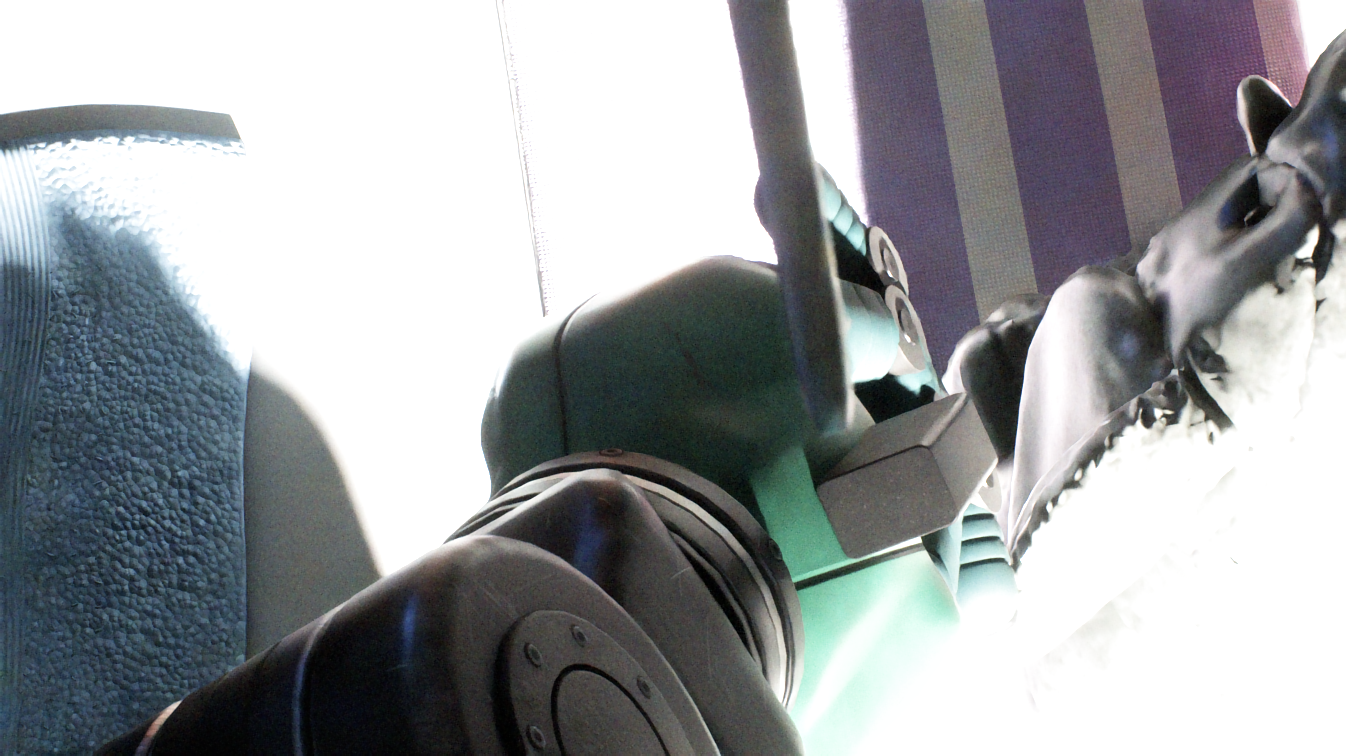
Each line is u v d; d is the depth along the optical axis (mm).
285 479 979
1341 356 755
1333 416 758
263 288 990
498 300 987
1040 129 990
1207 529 790
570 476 488
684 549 493
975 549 619
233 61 1004
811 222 166
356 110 1000
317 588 972
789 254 167
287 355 986
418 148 997
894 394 614
